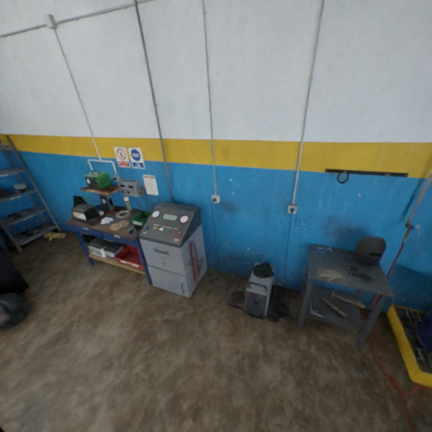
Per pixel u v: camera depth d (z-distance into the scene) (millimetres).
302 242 2244
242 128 1906
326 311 2080
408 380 1755
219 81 1788
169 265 2277
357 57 1407
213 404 1663
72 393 1780
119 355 2019
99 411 1667
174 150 2289
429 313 1822
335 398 1667
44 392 1798
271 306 2417
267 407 1633
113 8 1812
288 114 1714
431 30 1244
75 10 1967
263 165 1999
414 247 1847
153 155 2429
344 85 1497
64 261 3296
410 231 1689
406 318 2071
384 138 1557
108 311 2455
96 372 1904
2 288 2558
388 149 1579
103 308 2495
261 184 2101
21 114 2943
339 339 2056
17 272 2698
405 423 1526
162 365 1922
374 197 1771
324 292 2283
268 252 2483
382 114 1497
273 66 1598
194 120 2040
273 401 1663
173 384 1790
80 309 2499
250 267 2713
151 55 1897
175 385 1784
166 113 2114
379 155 1617
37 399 1758
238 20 1547
